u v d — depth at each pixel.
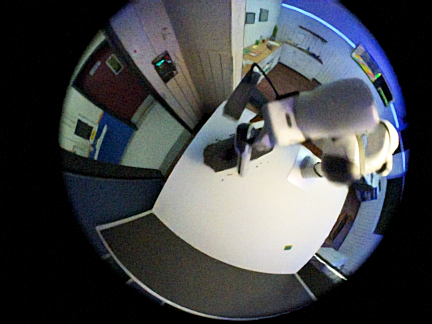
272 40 1.526
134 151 1.615
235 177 0.715
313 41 1.184
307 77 2.120
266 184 0.699
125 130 1.391
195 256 0.430
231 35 0.341
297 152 0.762
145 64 0.413
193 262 0.355
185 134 1.714
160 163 1.567
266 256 0.503
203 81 0.904
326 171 0.134
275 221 0.613
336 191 0.641
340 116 0.074
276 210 0.640
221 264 0.447
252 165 0.737
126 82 0.984
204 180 0.706
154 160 1.578
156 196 0.914
